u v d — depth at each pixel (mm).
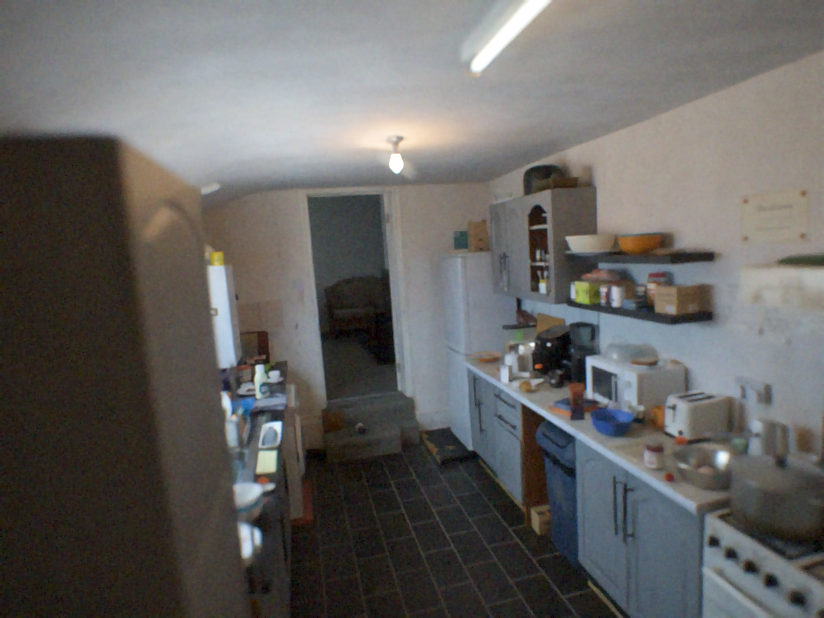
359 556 3008
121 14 1090
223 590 1077
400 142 2628
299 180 3856
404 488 3834
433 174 4070
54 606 736
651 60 1713
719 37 1535
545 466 2952
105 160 690
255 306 4414
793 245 1878
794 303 1420
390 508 3549
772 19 1416
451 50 1510
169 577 777
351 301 9040
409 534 3207
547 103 2178
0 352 685
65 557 733
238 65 1495
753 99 1978
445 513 3431
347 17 1245
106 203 696
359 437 4445
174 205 999
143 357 731
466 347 4179
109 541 745
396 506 3571
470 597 2588
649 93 2112
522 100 2110
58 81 1240
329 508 3607
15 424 699
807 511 1406
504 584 2669
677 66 1792
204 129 2089
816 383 1840
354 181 4163
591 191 3066
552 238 3042
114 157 695
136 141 1876
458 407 4479
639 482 2025
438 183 4638
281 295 4463
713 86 2057
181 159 2388
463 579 2733
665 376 2449
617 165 2854
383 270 7310
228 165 2895
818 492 1396
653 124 2540
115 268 708
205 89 1643
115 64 1289
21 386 695
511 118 2391
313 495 3820
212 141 2310
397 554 3003
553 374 3103
